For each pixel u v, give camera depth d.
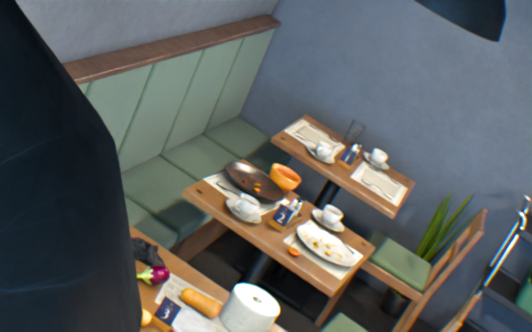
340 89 6.325
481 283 5.609
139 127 4.868
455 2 2.439
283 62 6.460
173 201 4.934
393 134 6.207
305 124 5.871
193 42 5.079
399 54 6.163
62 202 0.447
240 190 4.574
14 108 0.454
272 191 4.658
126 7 4.281
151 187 4.966
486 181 5.991
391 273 5.365
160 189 4.991
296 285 5.797
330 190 5.643
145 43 4.724
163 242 4.522
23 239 0.428
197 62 5.225
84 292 0.455
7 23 0.478
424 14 6.086
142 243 3.647
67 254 0.445
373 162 5.775
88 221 0.461
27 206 0.431
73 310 0.447
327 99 6.362
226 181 4.595
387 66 6.197
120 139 4.707
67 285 0.444
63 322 0.440
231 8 5.625
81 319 0.451
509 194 5.938
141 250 3.625
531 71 5.846
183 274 3.649
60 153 0.463
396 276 5.357
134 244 3.632
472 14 2.443
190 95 5.364
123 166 4.911
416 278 5.382
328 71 6.348
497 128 5.948
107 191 0.481
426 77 6.105
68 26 3.880
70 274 0.446
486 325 6.031
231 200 4.386
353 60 6.280
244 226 4.249
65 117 0.481
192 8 5.038
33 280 0.430
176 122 5.357
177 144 5.557
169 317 3.243
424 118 6.124
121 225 0.499
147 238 3.776
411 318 5.332
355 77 6.282
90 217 0.462
